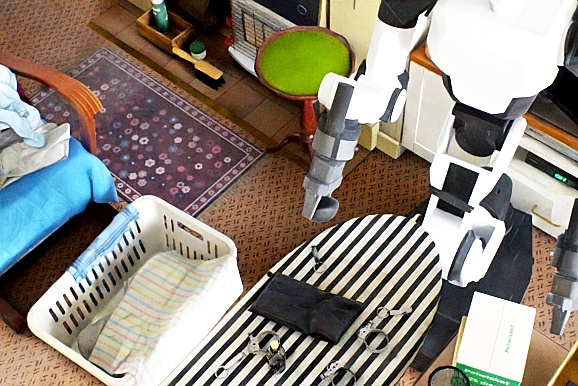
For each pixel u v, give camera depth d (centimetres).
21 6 367.8
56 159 261.3
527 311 164.0
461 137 198.7
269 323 179.2
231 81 333.5
